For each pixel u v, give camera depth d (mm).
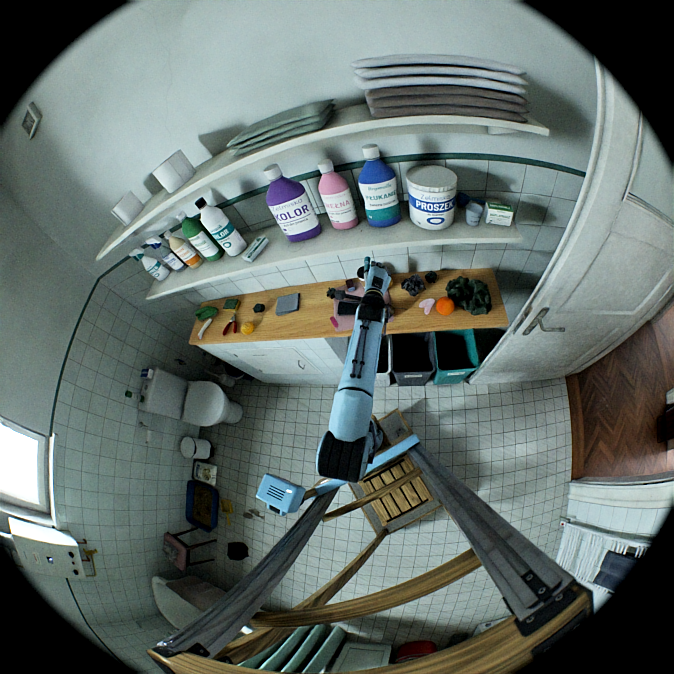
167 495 1552
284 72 354
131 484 1243
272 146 404
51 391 791
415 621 788
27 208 447
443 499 306
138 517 1175
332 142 556
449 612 746
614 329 597
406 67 210
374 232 685
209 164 533
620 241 259
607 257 333
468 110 258
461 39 173
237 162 435
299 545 460
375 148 466
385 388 1795
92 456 992
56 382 842
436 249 905
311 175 667
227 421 1892
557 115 235
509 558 103
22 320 594
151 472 1472
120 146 454
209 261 914
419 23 168
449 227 610
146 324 1666
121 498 1102
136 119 383
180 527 1547
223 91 386
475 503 230
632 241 224
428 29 179
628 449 648
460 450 1408
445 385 1650
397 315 984
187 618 794
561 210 533
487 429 1398
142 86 278
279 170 556
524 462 1174
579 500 697
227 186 711
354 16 183
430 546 1142
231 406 1874
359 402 459
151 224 833
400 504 1126
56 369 855
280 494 536
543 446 1156
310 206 666
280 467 1753
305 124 367
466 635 501
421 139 509
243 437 1966
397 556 1176
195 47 221
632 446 624
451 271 991
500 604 595
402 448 781
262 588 267
